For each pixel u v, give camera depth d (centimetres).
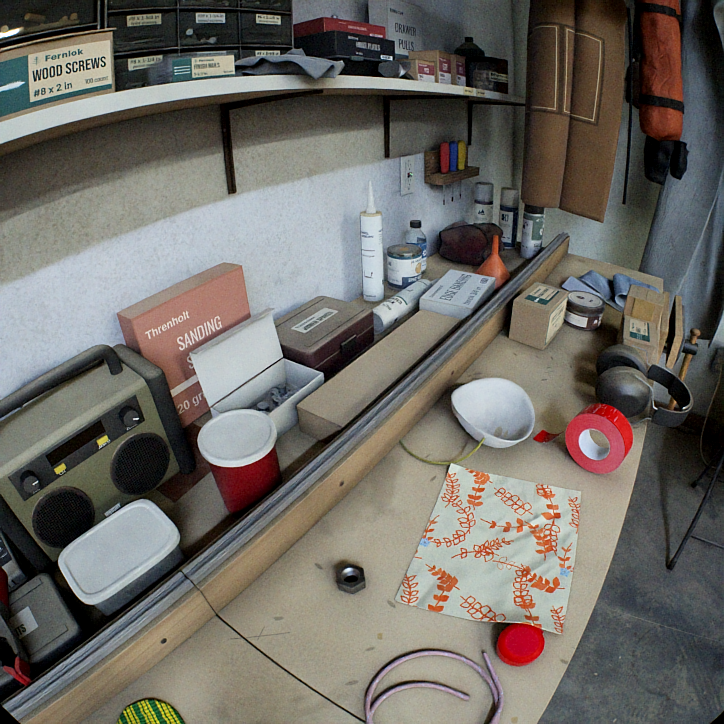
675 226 120.9
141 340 59.1
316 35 61.4
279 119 78.4
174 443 56.7
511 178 190.4
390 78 61.4
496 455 62.9
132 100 32.5
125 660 31.2
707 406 173.3
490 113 154.5
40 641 29.5
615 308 102.8
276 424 66.5
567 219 184.3
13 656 26.8
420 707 32.3
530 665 34.9
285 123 80.0
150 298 62.8
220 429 52.6
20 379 51.8
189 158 66.0
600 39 63.6
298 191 89.3
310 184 91.5
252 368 72.3
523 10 145.1
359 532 52.4
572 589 42.3
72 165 49.7
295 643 39.2
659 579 117.9
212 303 68.9
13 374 50.6
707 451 167.5
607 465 55.1
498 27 141.5
